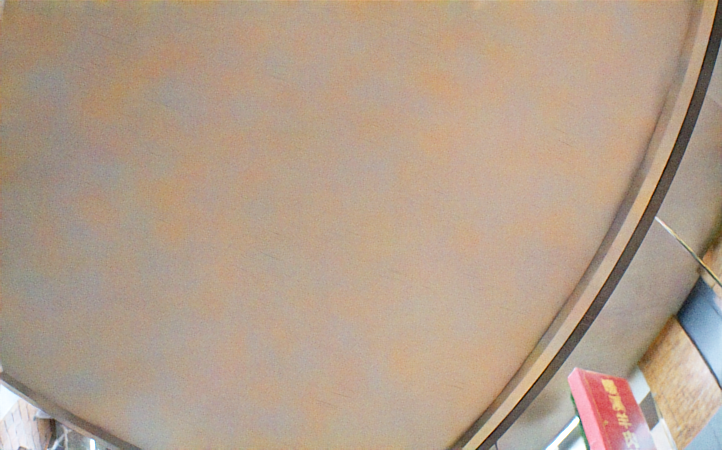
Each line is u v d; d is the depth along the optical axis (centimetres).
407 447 90.9
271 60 69.5
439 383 83.2
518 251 71.5
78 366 102.1
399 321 79.9
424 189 71.4
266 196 76.8
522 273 72.6
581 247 69.0
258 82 70.9
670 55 55.3
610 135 62.2
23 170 85.5
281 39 68.2
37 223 89.1
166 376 96.0
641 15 54.8
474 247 72.8
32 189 86.5
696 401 207.4
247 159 75.3
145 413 102.8
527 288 73.3
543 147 65.4
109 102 76.8
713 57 50.7
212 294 85.4
